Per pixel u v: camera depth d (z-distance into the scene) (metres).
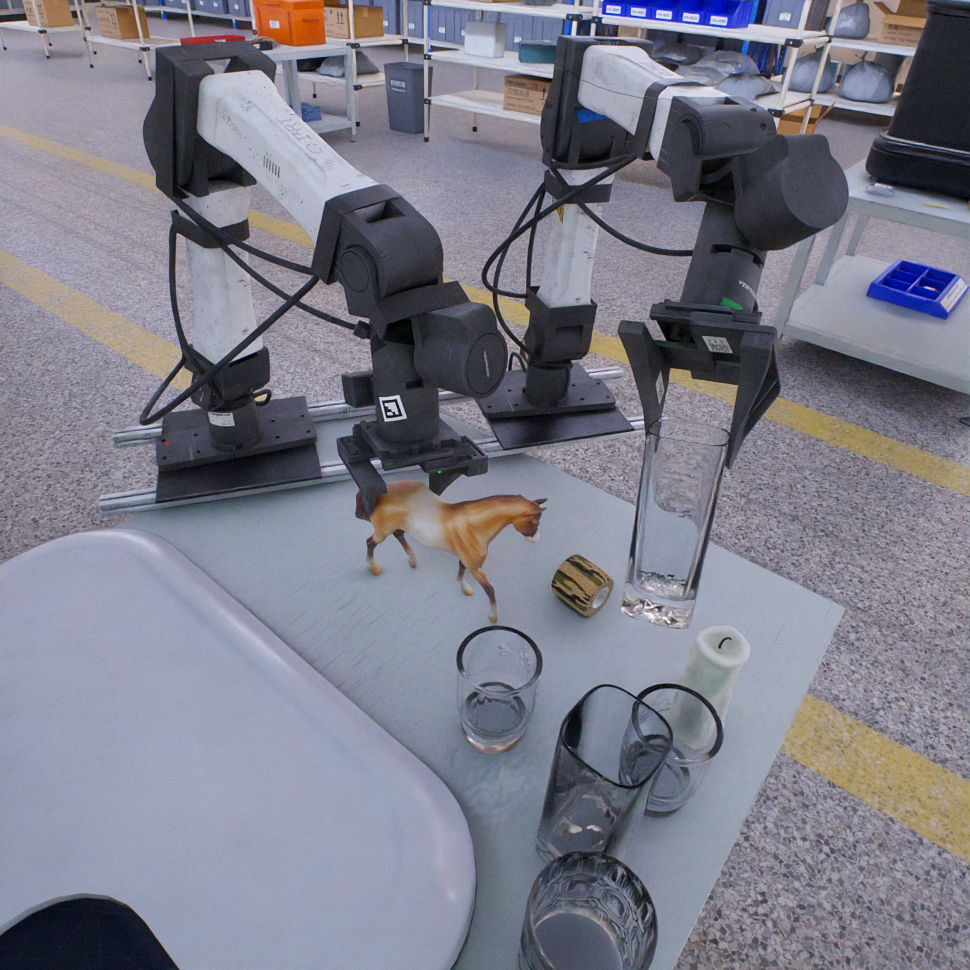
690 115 0.531
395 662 0.669
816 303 2.593
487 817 0.553
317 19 4.473
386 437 0.609
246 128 0.556
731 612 0.739
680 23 3.615
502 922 0.493
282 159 0.547
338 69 5.347
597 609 0.724
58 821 0.462
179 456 0.854
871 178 2.319
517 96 4.471
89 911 0.425
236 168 0.655
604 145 0.749
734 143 0.526
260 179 0.577
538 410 0.980
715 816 0.561
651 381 0.555
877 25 8.097
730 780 0.587
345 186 0.539
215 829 0.466
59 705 0.533
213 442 0.866
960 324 2.509
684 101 0.538
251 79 0.574
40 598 0.624
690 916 0.500
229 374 0.778
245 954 0.412
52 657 0.569
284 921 0.428
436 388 0.604
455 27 8.444
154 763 0.501
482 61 4.427
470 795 0.567
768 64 7.568
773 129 0.533
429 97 4.819
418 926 0.435
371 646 0.683
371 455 0.625
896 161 2.172
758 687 0.664
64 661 0.567
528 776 0.583
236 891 0.437
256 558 0.771
